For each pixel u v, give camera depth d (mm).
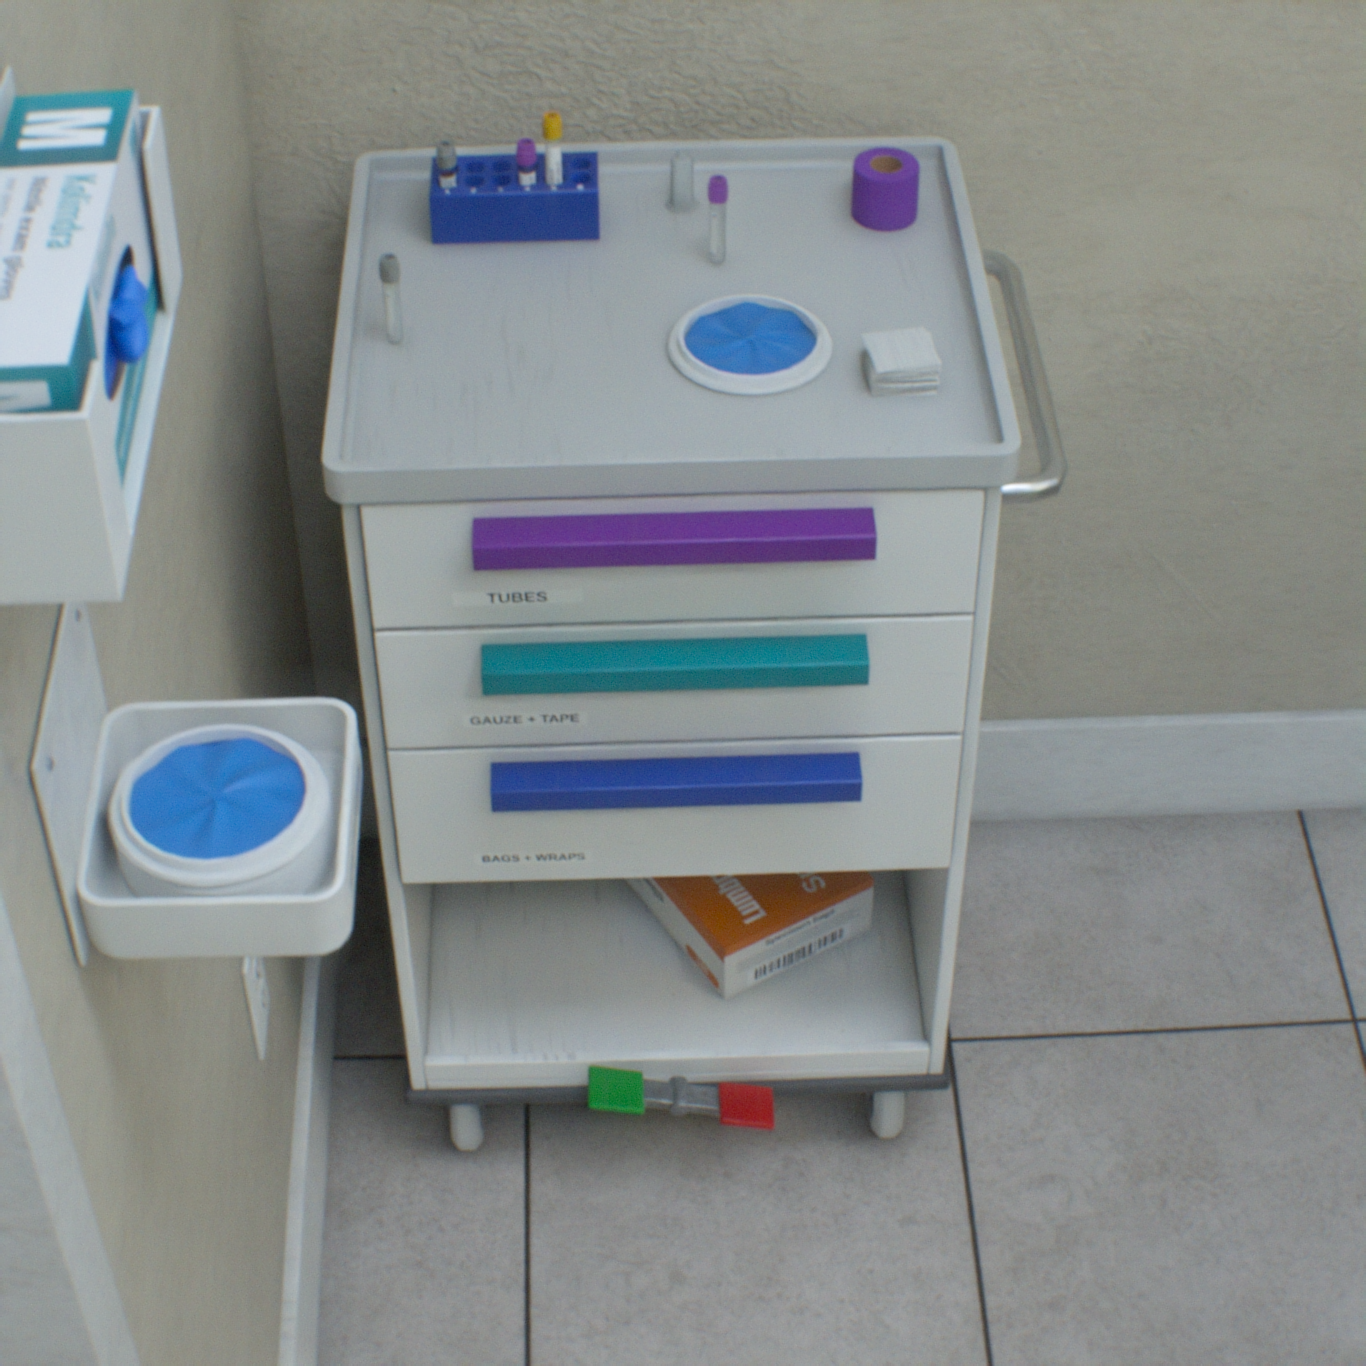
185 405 1958
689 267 2188
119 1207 1592
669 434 2025
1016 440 1987
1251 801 2938
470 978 2579
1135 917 2835
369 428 2032
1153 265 2459
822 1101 2657
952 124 2348
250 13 2241
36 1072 1330
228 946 1495
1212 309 2496
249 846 1504
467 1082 2489
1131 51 2301
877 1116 2569
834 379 2075
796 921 2544
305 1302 2371
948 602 2080
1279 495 2655
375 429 2031
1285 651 2803
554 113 2157
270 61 2275
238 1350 2041
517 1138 2623
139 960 1704
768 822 2240
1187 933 2817
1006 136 2358
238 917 1479
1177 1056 2695
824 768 2174
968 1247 2525
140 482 1306
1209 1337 2443
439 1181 2584
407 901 2354
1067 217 2420
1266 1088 2662
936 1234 2536
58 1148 1372
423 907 2540
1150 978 2772
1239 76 2320
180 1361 1774
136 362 1299
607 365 2089
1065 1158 2602
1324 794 2935
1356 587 2744
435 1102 2496
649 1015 2545
